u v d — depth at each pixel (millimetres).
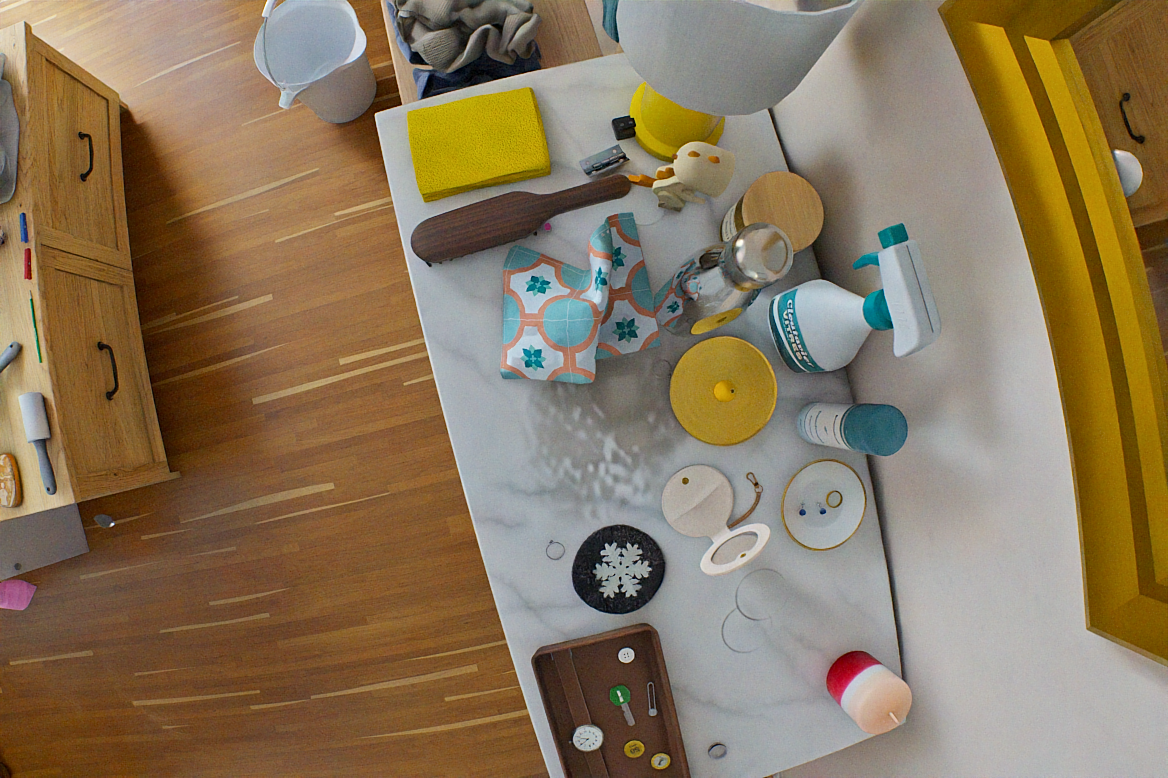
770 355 617
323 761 1421
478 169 606
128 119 1483
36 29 1494
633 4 381
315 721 1426
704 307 454
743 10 308
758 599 607
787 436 614
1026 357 352
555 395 614
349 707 1429
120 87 1487
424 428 1458
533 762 1427
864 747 770
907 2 361
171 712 1421
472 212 583
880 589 608
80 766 1408
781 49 343
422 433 1457
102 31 1494
